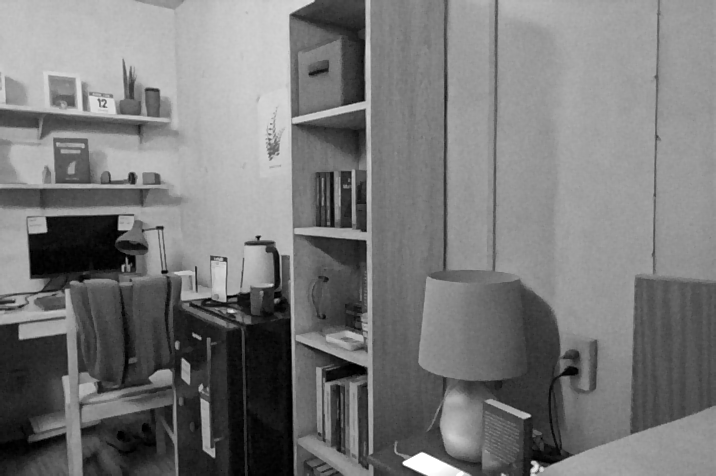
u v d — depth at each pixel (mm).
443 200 1521
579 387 1209
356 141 1796
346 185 1607
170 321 2033
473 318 1124
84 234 2731
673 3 1047
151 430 2750
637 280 1023
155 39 3048
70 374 1956
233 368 1593
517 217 1352
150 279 2019
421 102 1446
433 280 1187
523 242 1342
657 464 558
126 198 2993
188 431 1869
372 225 1358
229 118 2609
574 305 1243
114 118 2738
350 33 1757
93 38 2846
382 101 1358
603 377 1197
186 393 1865
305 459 1730
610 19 1144
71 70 2788
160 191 3110
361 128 1752
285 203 2236
